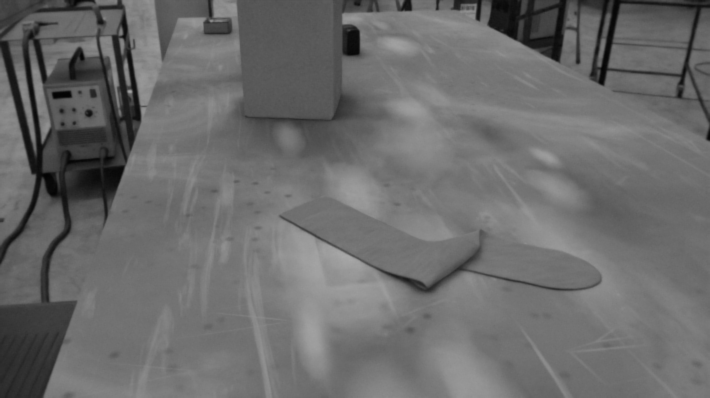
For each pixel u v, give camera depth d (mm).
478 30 1415
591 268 523
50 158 2542
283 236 576
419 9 6481
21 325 1380
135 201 640
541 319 465
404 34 1376
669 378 409
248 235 578
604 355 429
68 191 2581
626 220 604
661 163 729
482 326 458
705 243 565
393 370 416
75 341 442
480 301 485
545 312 473
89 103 2406
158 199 644
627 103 933
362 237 570
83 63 2631
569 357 427
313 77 839
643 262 536
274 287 502
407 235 573
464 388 401
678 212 619
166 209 624
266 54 831
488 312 473
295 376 411
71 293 1931
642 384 404
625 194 655
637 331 452
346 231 580
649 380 407
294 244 563
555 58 2653
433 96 965
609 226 593
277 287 502
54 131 2419
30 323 1386
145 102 3657
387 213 617
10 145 3044
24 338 1338
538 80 1045
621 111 900
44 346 1317
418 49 1247
